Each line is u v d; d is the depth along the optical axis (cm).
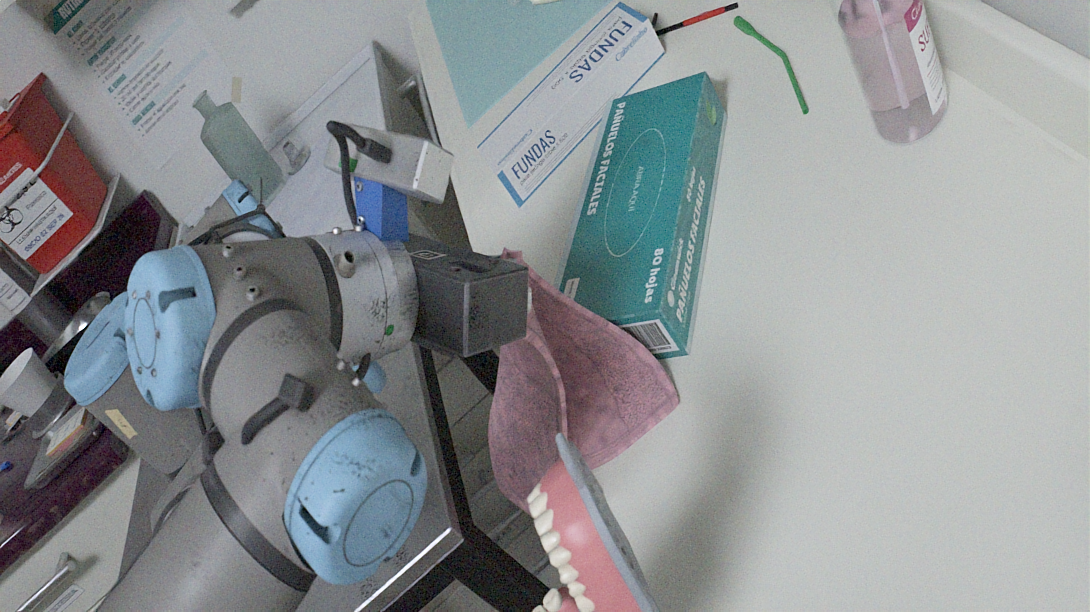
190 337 28.8
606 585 29.6
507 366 56.1
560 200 79.2
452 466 61.3
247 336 29.6
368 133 42.9
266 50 123.2
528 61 102.0
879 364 51.7
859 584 41.9
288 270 34.7
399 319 40.5
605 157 71.8
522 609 58.8
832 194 64.2
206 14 116.3
